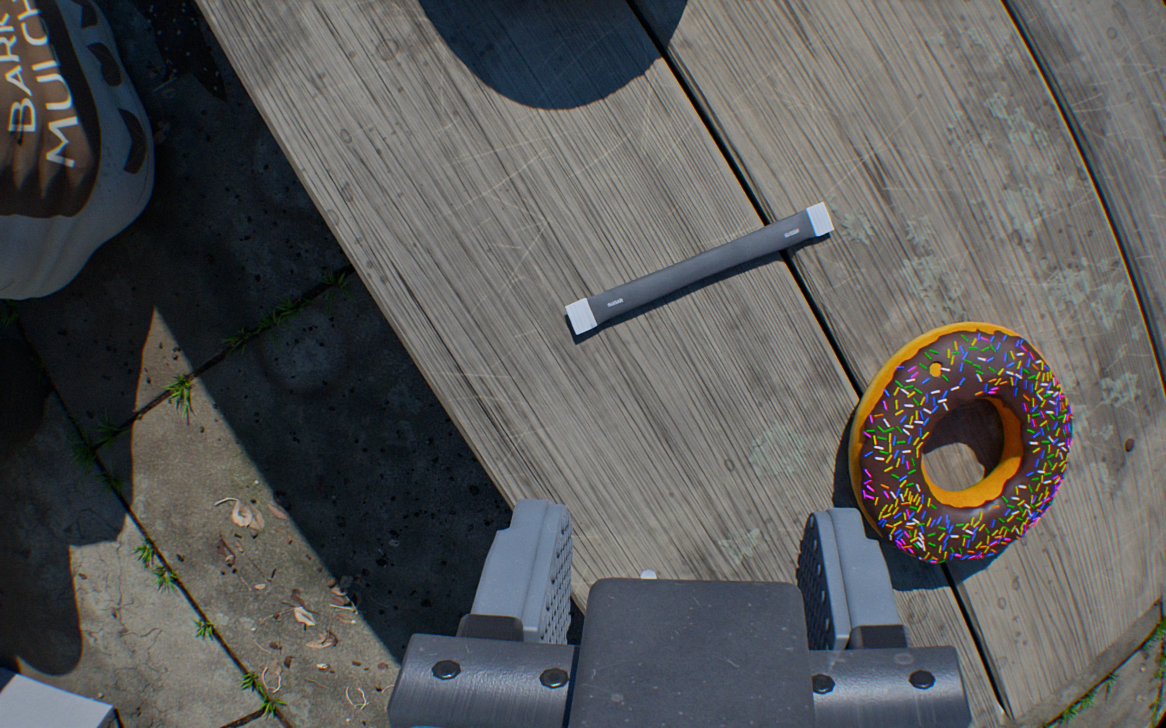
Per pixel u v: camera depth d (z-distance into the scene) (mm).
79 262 1063
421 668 151
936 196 372
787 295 381
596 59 363
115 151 974
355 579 1241
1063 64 358
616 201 374
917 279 379
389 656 1269
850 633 164
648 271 380
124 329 1182
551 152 371
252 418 1203
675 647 125
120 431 1215
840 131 367
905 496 364
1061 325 382
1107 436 392
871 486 366
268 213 1150
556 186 373
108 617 1270
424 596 1249
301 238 1157
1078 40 355
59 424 1209
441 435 1204
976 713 421
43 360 1192
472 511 1224
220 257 1162
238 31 361
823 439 393
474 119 368
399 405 1197
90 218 991
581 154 371
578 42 362
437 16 360
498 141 370
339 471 1214
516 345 386
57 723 1179
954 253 376
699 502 399
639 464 395
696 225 376
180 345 1185
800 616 130
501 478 397
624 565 405
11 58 783
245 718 1303
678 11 359
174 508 1230
